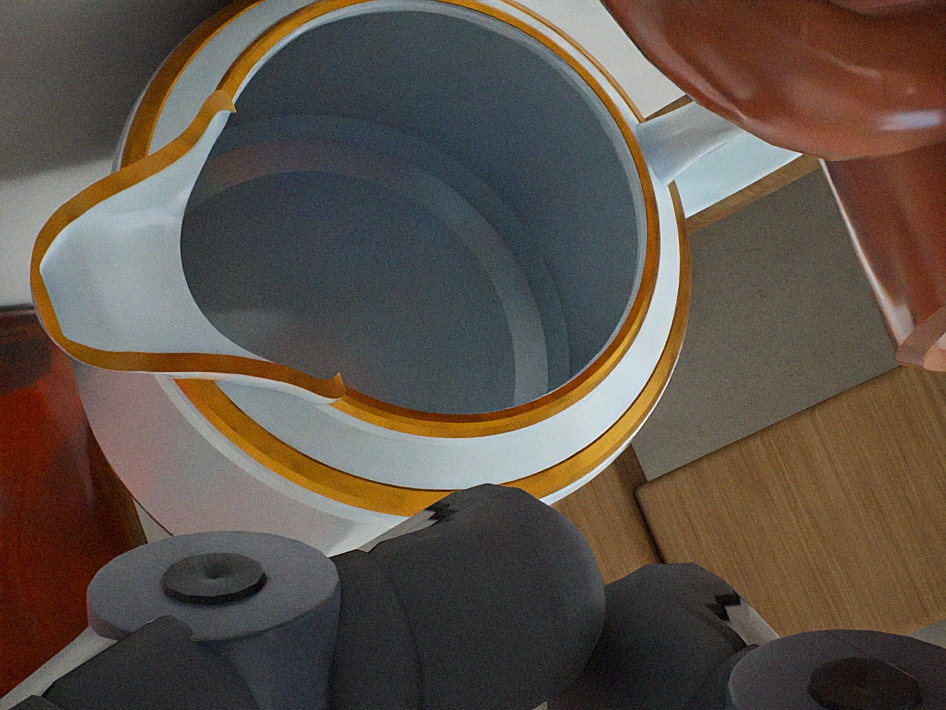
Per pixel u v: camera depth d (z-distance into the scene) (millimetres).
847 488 731
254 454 258
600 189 308
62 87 293
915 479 720
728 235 910
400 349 327
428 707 131
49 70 285
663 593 149
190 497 281
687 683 141
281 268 325
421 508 261
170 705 116
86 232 249
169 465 277
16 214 333
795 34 137
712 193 311
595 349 316
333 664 127
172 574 128
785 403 897
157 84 270
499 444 261
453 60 308
